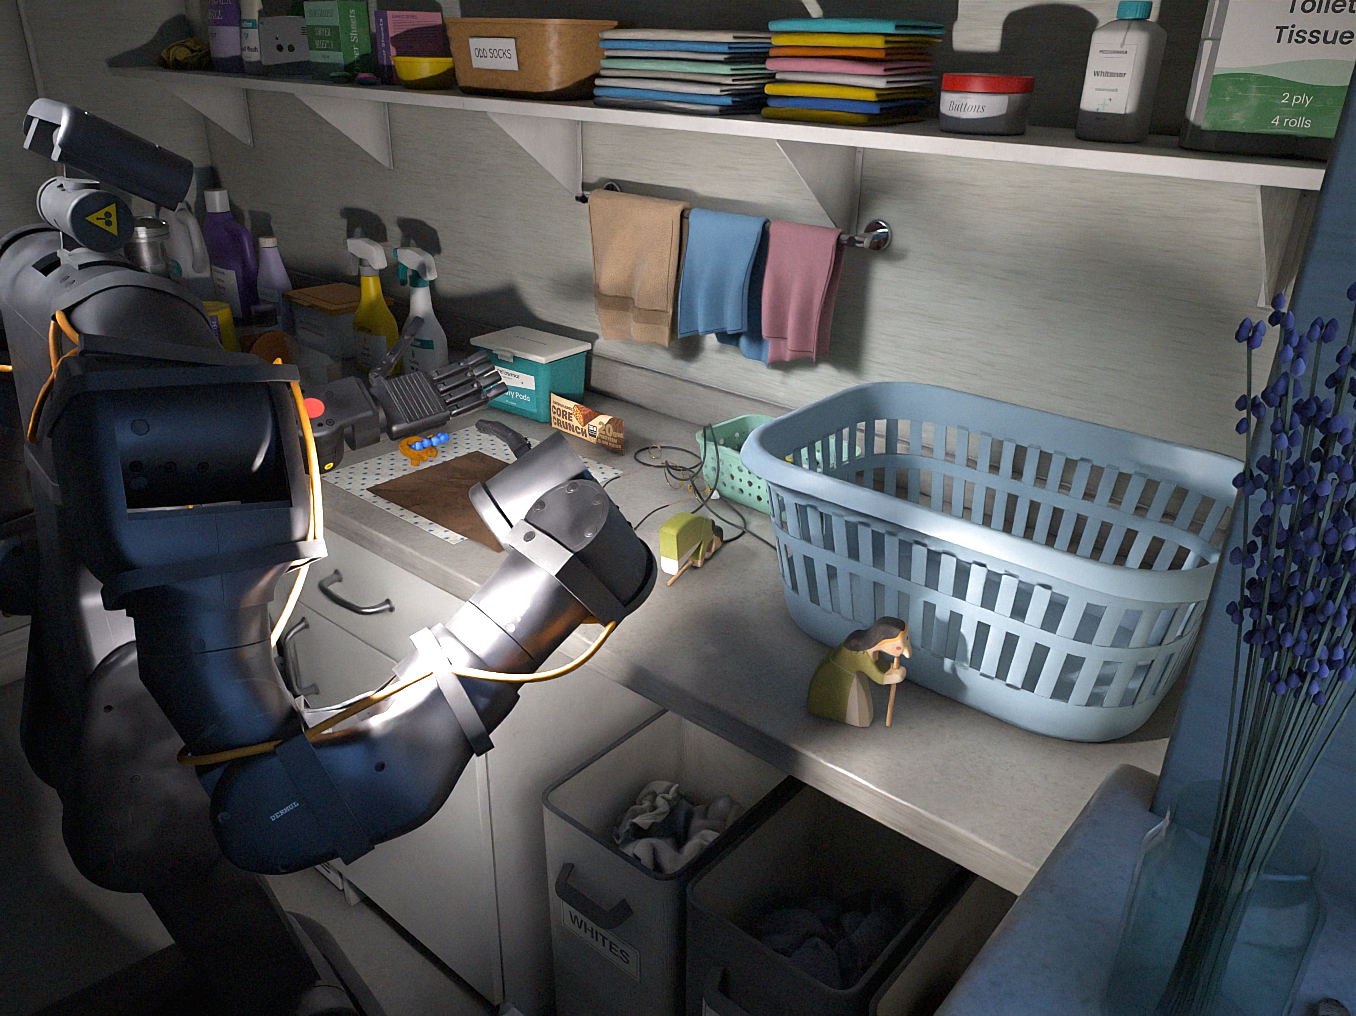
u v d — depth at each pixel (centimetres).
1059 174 127.2
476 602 77.7
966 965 147.9
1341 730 47.8
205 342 75.4
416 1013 174.8
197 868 98.8
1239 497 47.6
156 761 92.3
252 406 71.9
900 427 153.4
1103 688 107.2
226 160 256.3
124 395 66.8
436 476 155.1
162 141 251.5
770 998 129.0
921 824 91.0
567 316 193.1
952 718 102.8
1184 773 53.6
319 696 170.2
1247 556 34.6
